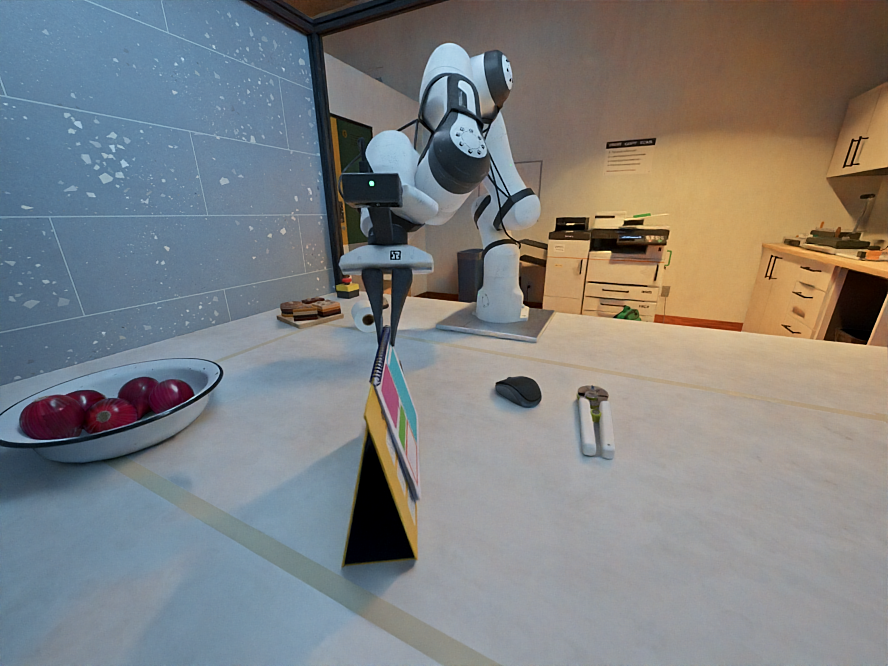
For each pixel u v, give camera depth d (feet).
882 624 0.980
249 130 3.751
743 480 1.509
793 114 9.111
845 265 6.232
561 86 11.187
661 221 11.050
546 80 11.321
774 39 8.878
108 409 1.745
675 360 2.734
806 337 7.276
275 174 4.097
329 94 9.366
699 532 1.266
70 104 2.541
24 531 1.293
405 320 3.822
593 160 11.387
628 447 1.727
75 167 2.606
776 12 8.733
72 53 2.517
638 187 11.059
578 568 1.141
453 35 12.154
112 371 2.116
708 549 1.202
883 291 6.449
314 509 1.379
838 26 8.365
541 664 0.899
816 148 9.105
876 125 7.472
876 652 0.918
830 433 1.822
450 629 0.977
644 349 2.958
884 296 6.462
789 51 8.825
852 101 8.455
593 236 10.128
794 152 9.304
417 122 2.259
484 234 3.466
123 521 1.332
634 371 2.551
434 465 1.614
